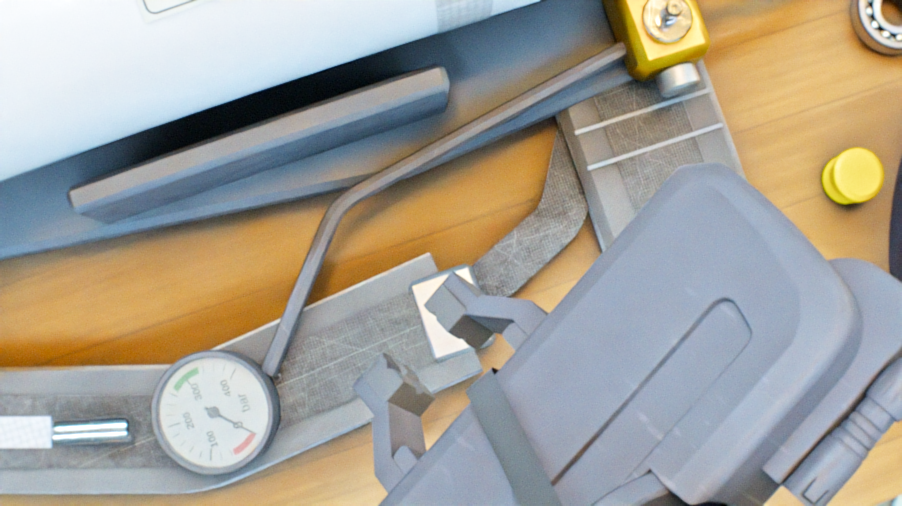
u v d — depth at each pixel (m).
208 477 0.555
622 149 0.577
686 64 0.548
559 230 0.585
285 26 0.448
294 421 0.556
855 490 0.589
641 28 0.541
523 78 0.573
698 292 0.284
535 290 0.595
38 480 0.553
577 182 0.586
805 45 0.610
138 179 0.510
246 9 0.436
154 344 0.589
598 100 0.579
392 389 0.341
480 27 0.574
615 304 0.297
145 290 0.591
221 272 0.593
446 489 0.303
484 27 0.574
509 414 0.297
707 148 0.580
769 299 0.271
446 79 0.519
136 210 0.551
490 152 0.601
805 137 0.606
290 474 0.584
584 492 0.281
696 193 0.296
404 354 0.560
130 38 0.430
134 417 0.555
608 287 0.300
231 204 0.565
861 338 0.267
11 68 0.425
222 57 0.451
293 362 0.559
